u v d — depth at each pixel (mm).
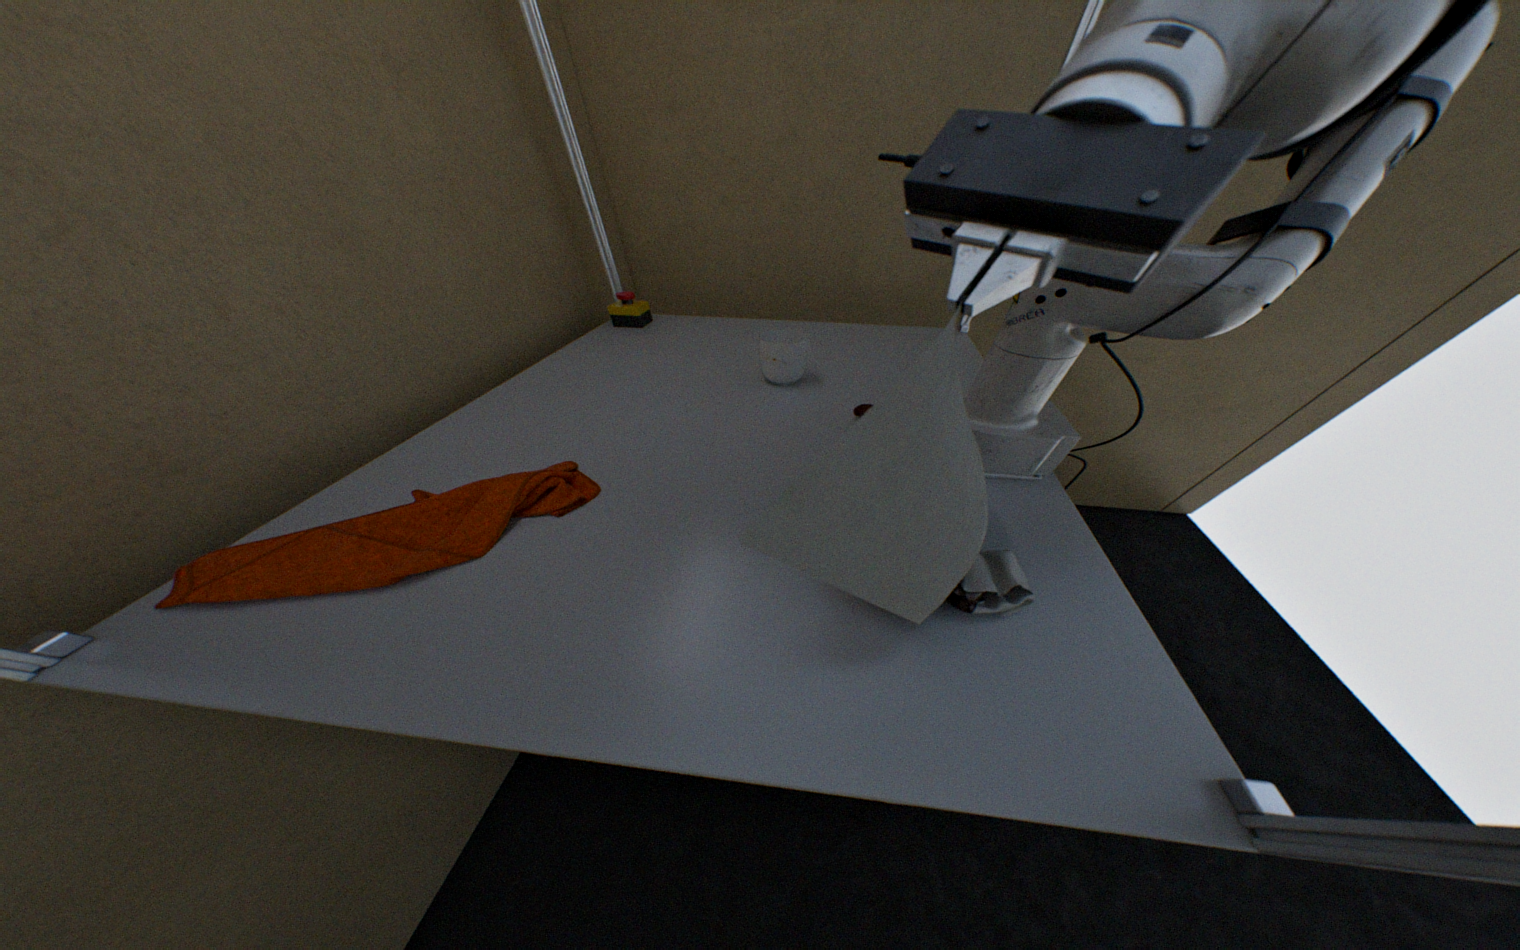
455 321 649
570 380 700
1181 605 1345
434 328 618
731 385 693
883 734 269
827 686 293
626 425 582
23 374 310
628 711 278
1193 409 1293
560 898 789
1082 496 1682
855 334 915
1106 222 180
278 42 415
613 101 857
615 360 774
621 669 301
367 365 537
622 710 278
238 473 432
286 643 313
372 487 464
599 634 323
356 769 599
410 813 700
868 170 901
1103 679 300
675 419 598
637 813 894
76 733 357
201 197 381
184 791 428
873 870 827
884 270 1065
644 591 356
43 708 339
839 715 278
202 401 400
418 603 343
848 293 1123
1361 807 921
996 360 413
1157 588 1399
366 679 292
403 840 695
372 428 554
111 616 329
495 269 708
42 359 317
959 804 240
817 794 926
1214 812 238
